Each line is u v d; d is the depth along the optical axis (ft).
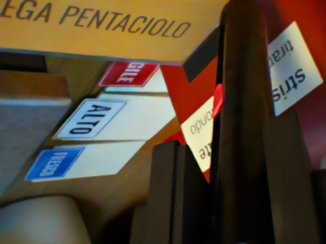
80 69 1.344
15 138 1.026
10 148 1.058
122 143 1.811
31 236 1.947
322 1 0.754
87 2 0.728
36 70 1.007
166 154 0.368
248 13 0.614
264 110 0.444
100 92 1.472
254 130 0.412
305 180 0.310
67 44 0.799
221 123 0.446
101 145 1.775
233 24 0.593
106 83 1.416
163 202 0.338
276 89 0.779
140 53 0.879
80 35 0.789
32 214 1.991
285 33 0.766
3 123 0.962
